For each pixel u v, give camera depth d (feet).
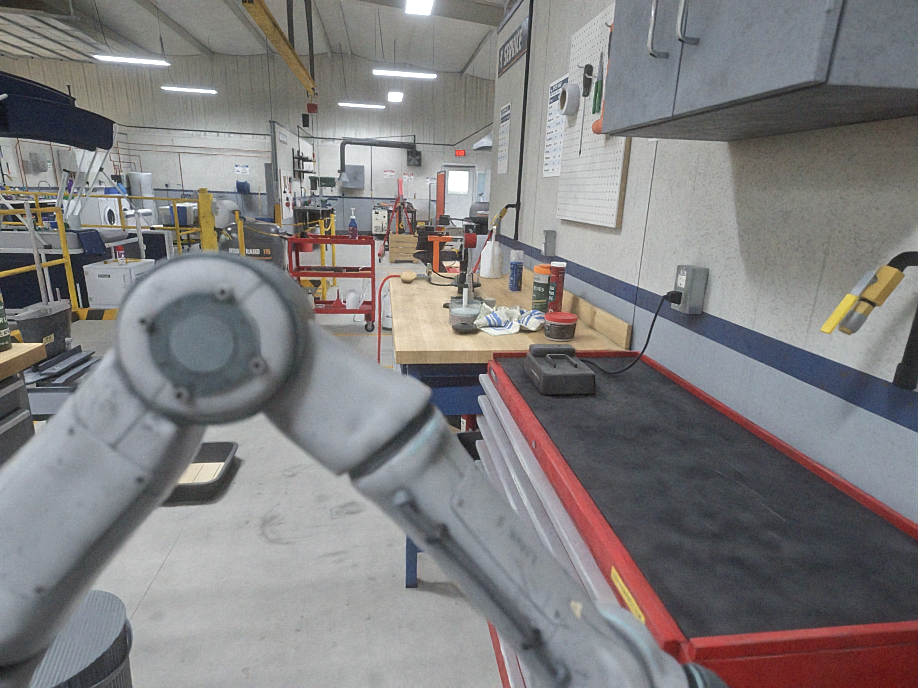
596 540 2.479
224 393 0.902
